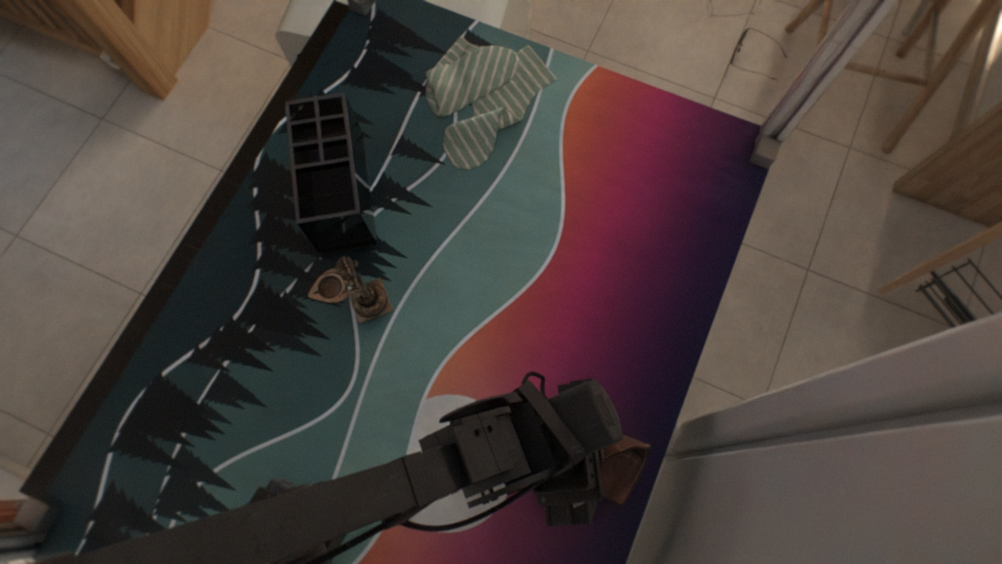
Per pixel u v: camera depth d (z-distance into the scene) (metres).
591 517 0.680
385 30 0.943
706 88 1.935
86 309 1.752
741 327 1.718
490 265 0.834
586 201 0.859
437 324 0.812
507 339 0.805
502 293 0.823
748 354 1.696
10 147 1.899
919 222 1.800
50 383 1.694
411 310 0.817
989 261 1.765
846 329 1.713
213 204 0.867
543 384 0.685
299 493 0.379
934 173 1.695
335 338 0.808
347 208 0.835
